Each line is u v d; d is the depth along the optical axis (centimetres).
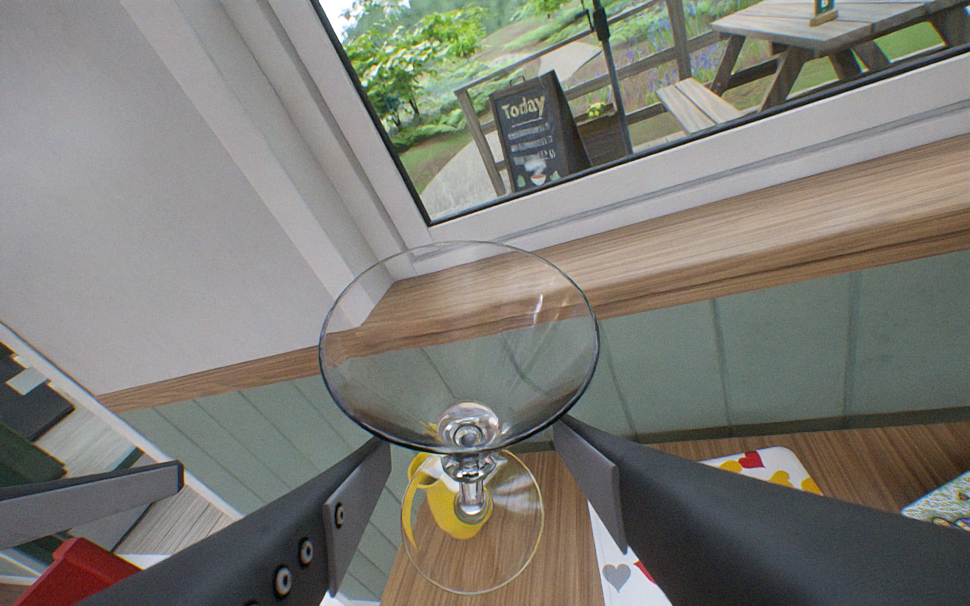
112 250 51.3
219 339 57.7
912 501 33.0
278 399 63.0
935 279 34.3
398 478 70.3
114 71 37.5
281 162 39.8
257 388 62.3
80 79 38.6
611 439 7.6
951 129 32.6
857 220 29.0
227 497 88.8
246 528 5.2
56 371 70.3
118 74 37.6
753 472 39.2
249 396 64.0
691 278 32.9
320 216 42.9
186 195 44.2
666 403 48.4
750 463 39.9
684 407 48.2
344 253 45.1
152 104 38.7
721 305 39.5
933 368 39.2
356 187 45.4
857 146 34.5
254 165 39.8
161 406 71.0
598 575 37.4
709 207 38.3
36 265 55.7
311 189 42.5
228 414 68.3
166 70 36.5
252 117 37.7
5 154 45.5
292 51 39.4
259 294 51.0
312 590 5.3
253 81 38.5
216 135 38.7
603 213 42.4
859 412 43.9
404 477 69.7
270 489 82.5
